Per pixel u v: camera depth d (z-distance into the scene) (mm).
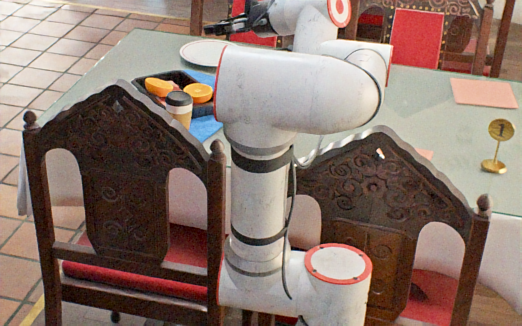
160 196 1843
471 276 1687
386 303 1798
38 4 5043
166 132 1740
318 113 1229
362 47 1591
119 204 1880
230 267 1495
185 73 2338
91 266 2108
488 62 3154
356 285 1474
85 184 1877
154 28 4795
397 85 2454
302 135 2162
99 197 1883
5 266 2851
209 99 2244
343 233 1734
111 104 1740
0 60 4314
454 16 2677
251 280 1483
